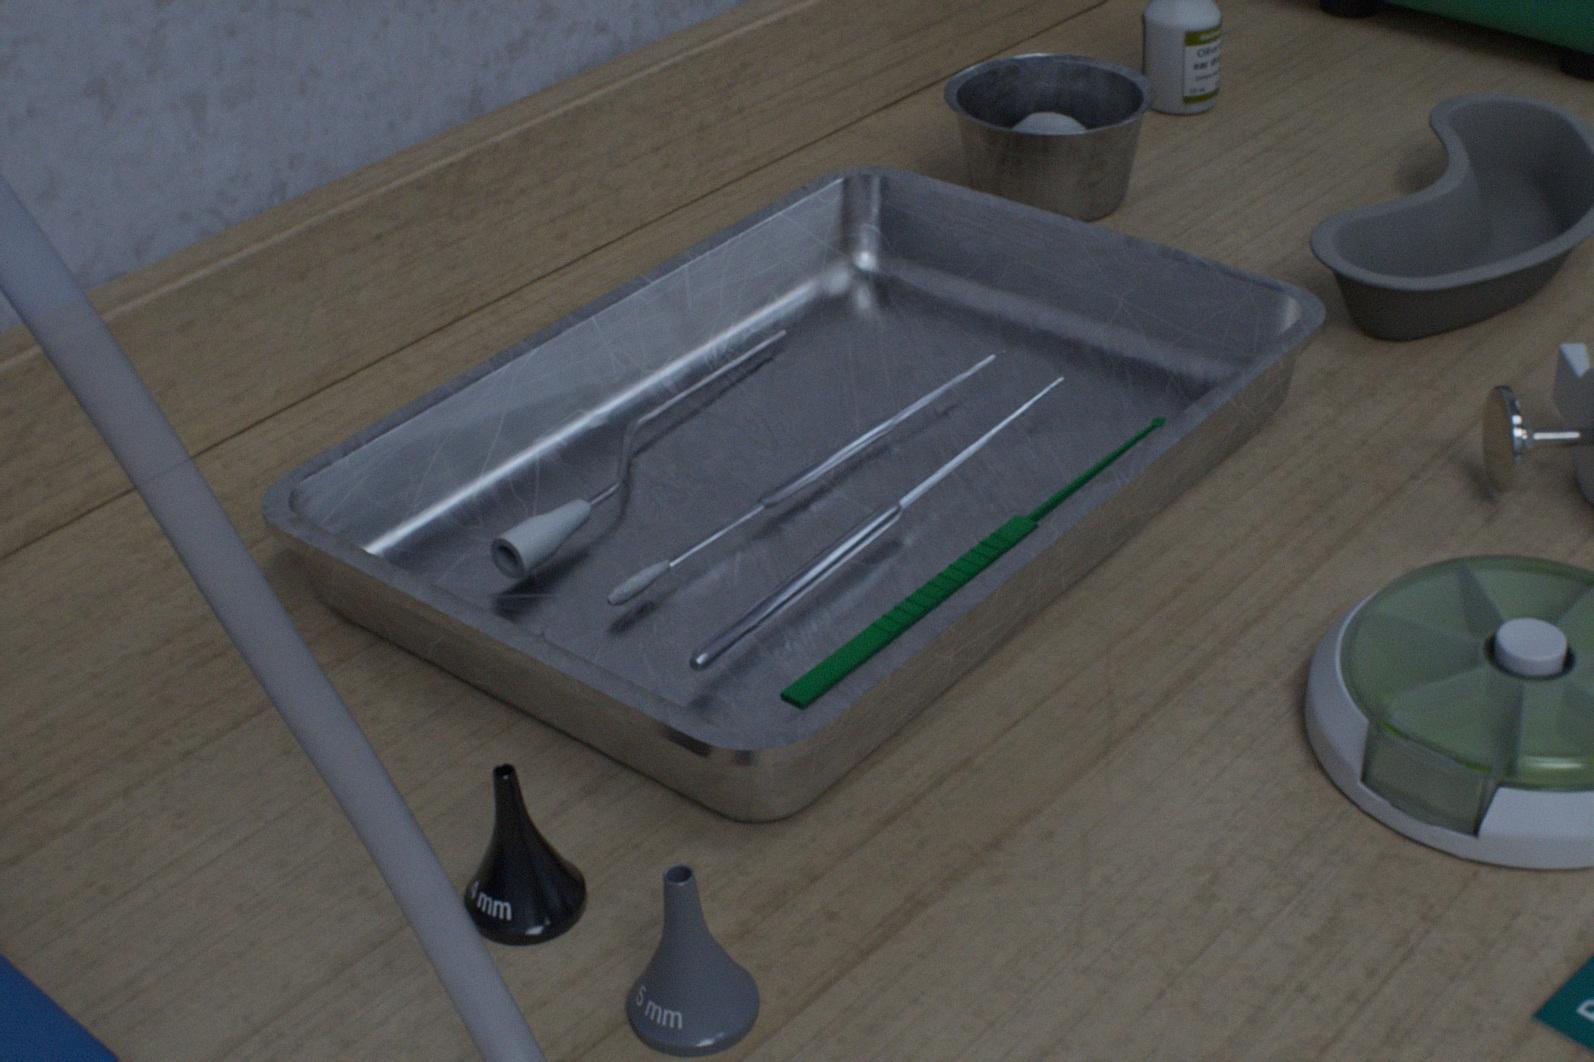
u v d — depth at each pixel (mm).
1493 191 664
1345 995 387
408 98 621
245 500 547
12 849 437
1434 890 409
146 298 536
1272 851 421
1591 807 405
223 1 560
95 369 531
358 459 507
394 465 517
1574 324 594
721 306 594
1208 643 478
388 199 586
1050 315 600
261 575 518
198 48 559
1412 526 513
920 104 742
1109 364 582
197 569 522
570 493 540
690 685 473
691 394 578
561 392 554
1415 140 702
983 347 593
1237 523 518
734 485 540
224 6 560
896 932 408
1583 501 519
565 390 555
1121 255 579
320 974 404
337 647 492
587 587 506
